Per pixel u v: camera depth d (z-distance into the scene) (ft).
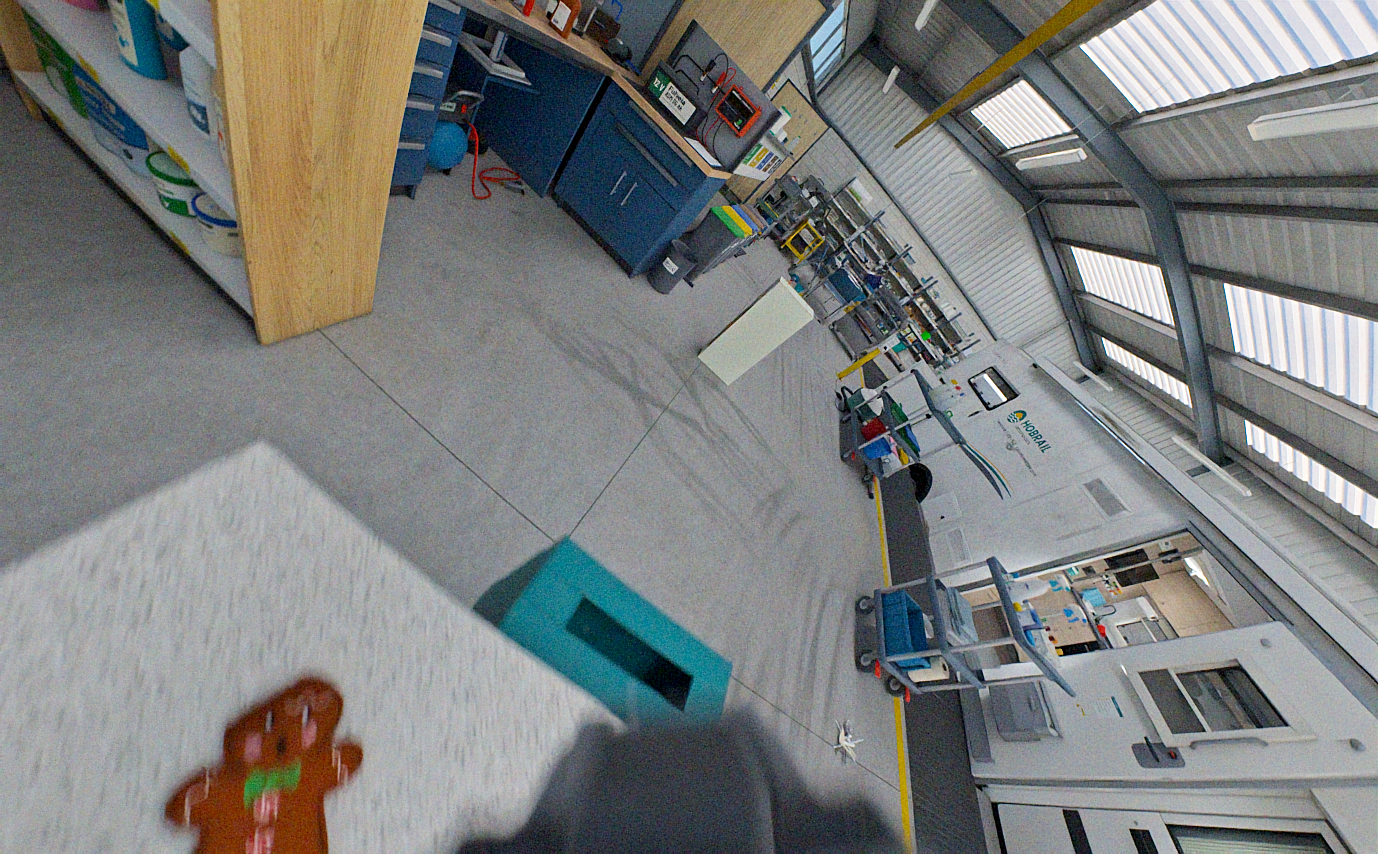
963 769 6.530
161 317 2.498
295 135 1.994
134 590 0.475
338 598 0.650
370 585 0.695
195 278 2.778
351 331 3.539
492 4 3.522
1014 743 6.486
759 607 5.377
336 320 3.450
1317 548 13.958
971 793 6.289
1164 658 5.829
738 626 4.924
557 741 0.761
